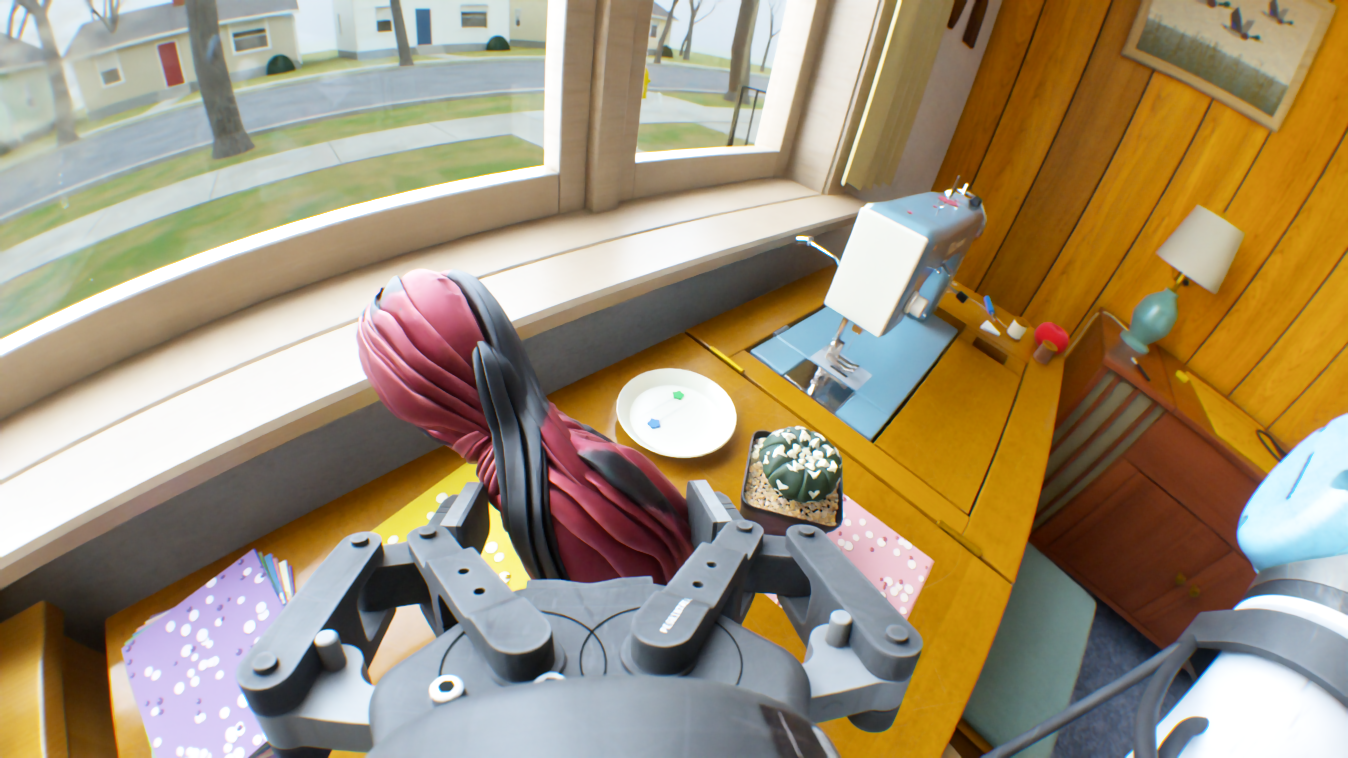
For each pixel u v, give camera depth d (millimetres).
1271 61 440
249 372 261
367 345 145
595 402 414
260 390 252
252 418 233
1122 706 791
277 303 325
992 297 1280
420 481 319
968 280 1322
